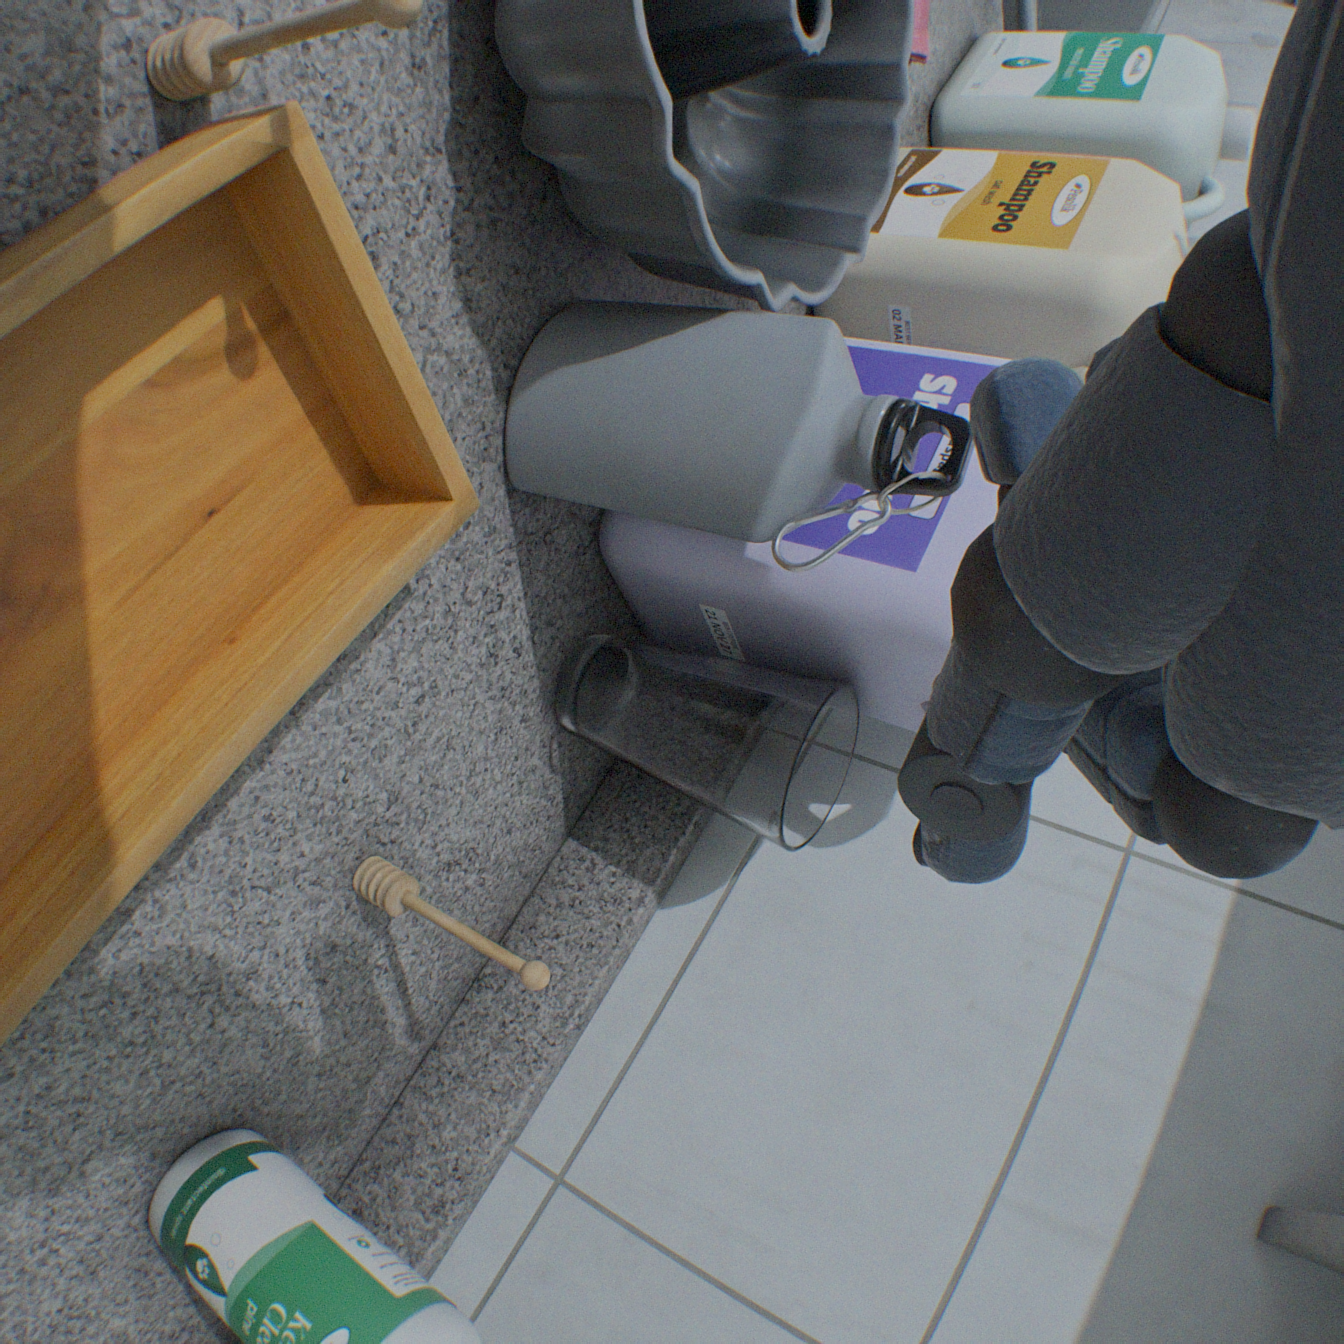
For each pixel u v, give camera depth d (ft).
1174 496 0.217
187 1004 1.115
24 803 0.829
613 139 0.956
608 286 1.392
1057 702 0.306
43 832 0.853
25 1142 0.947
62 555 0.795
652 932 1.696
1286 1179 1.123
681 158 1.406
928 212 1.797
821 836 1.704
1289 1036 1.234
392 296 1.063
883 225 1.808
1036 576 0.272
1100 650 0.268
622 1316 1.312
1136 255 1.550
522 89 1.018
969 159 1.909
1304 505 0.191
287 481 0.988
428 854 1.450
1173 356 0.211
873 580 1.283
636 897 1.662
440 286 1.119
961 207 1.777
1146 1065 1.289
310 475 1.012
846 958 1.553
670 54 1.117
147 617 0.892
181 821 0.846
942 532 1.276
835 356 1.063
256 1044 1.240
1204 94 1.914
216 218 0.813
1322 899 1.329
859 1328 1.205
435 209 1.070
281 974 1.246
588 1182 1.457
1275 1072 1.213
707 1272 1.317
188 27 0.692
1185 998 1.325
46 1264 1.006
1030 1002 1.408
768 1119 1.433
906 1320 1.192
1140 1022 1.329
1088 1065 1.320
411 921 1.462
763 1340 1.234
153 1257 1.164
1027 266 1.617
